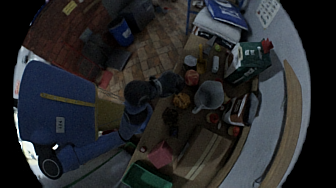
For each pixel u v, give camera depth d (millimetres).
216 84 408
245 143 353
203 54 582
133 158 503
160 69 1538
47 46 437
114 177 646
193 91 541
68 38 738
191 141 413
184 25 1702
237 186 199
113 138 490
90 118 373
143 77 1549
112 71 1675
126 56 1604
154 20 1853
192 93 540
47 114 150
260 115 321
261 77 381
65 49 785
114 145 466
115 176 669
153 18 1880
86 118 346
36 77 107
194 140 383
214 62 519
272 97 252
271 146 158
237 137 433
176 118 524
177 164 377
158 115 540
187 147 411
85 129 329
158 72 1531
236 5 533
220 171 391
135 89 226
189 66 490
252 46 292
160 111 544
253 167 195
